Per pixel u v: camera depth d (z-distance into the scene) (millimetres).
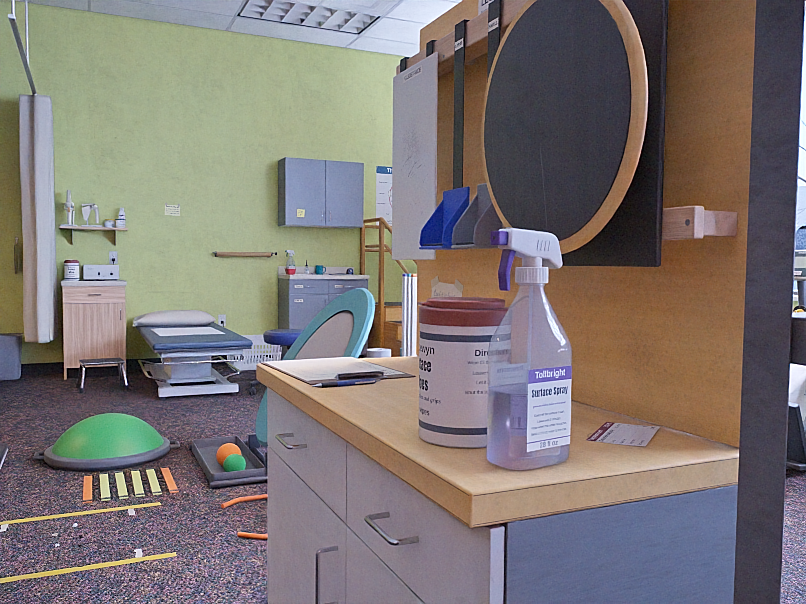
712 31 933
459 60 1399
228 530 2750
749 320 475
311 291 7021
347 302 3917
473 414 892
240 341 5244
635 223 946
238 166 7101
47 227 6001
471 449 894
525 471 801
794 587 2310
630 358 1083
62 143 6444
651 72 915
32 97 5936
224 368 6926
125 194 6686
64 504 3023
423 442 926
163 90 6771
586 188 935
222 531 2739
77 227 6316
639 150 857
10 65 6241
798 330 447
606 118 892
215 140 6995
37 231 5937
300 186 7067
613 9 873
